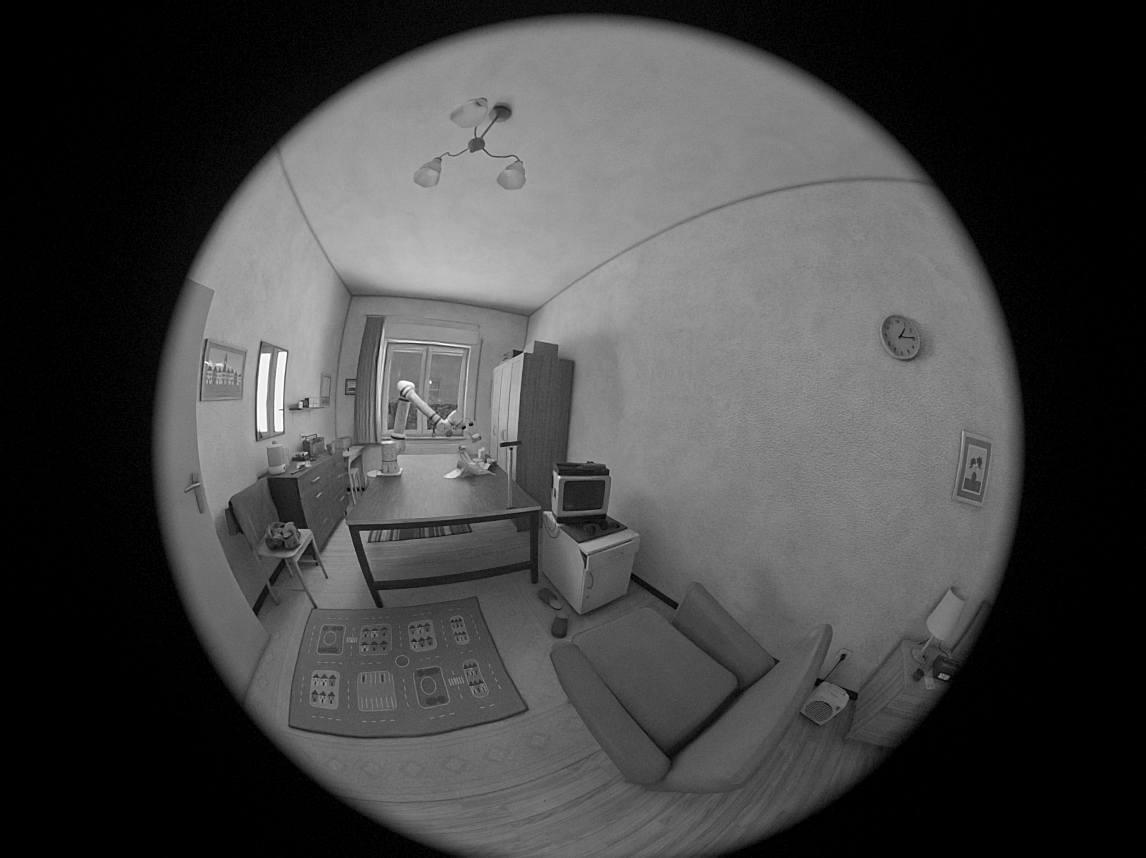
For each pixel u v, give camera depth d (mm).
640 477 1832
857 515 633
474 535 2291
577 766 378
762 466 1083
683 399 1505
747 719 259
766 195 714
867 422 610
